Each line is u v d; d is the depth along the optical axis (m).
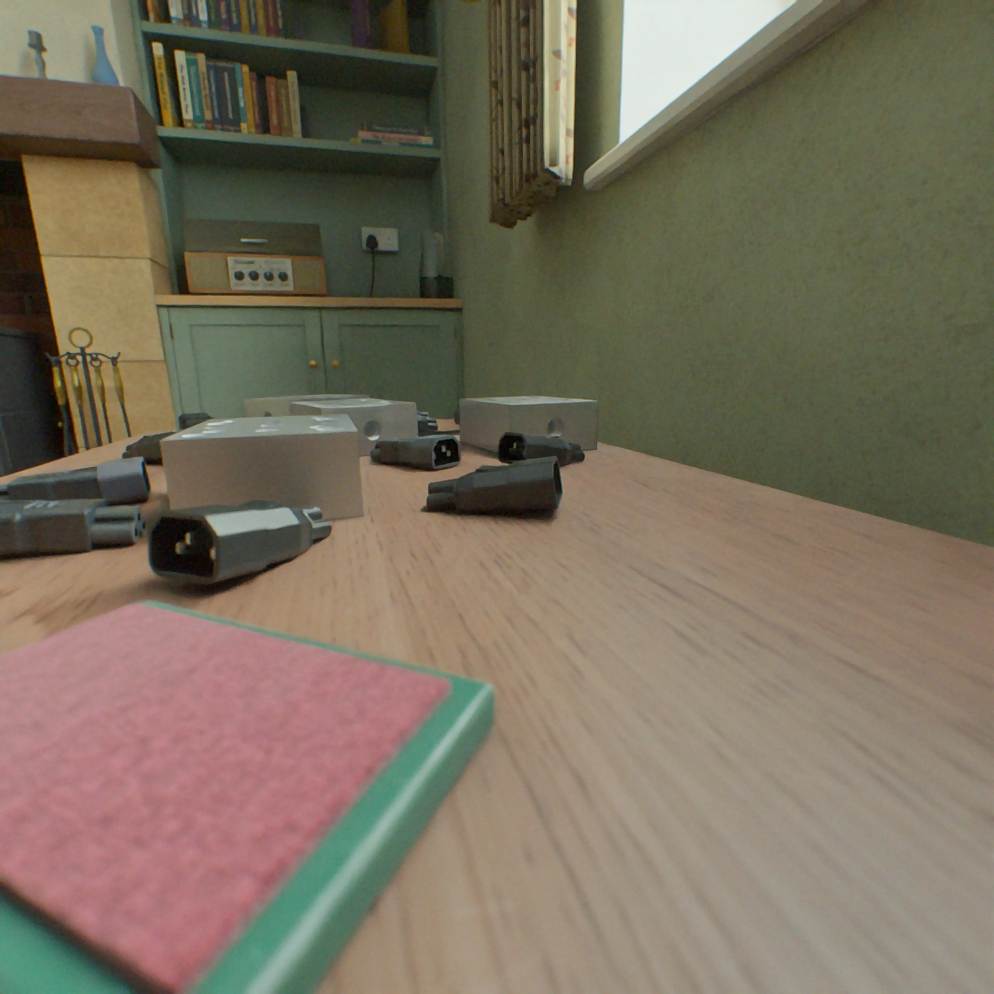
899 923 0.062
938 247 0.408
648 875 0.068
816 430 0.527
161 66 1.751
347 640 0.129
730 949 0.059
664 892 0.066
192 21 1.750
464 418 0.468
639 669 0.115
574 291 1.034
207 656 0.100
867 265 0.463
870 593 0.150
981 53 0.372
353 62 1.900
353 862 0.061
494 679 0.112
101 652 0.103
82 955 0.051
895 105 0.430
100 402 1.726
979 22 0.371
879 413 0.463
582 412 0.409
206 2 1.755
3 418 1.710
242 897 0.054
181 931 0.051
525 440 0.326
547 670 0.115
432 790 0.075
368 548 0.196
